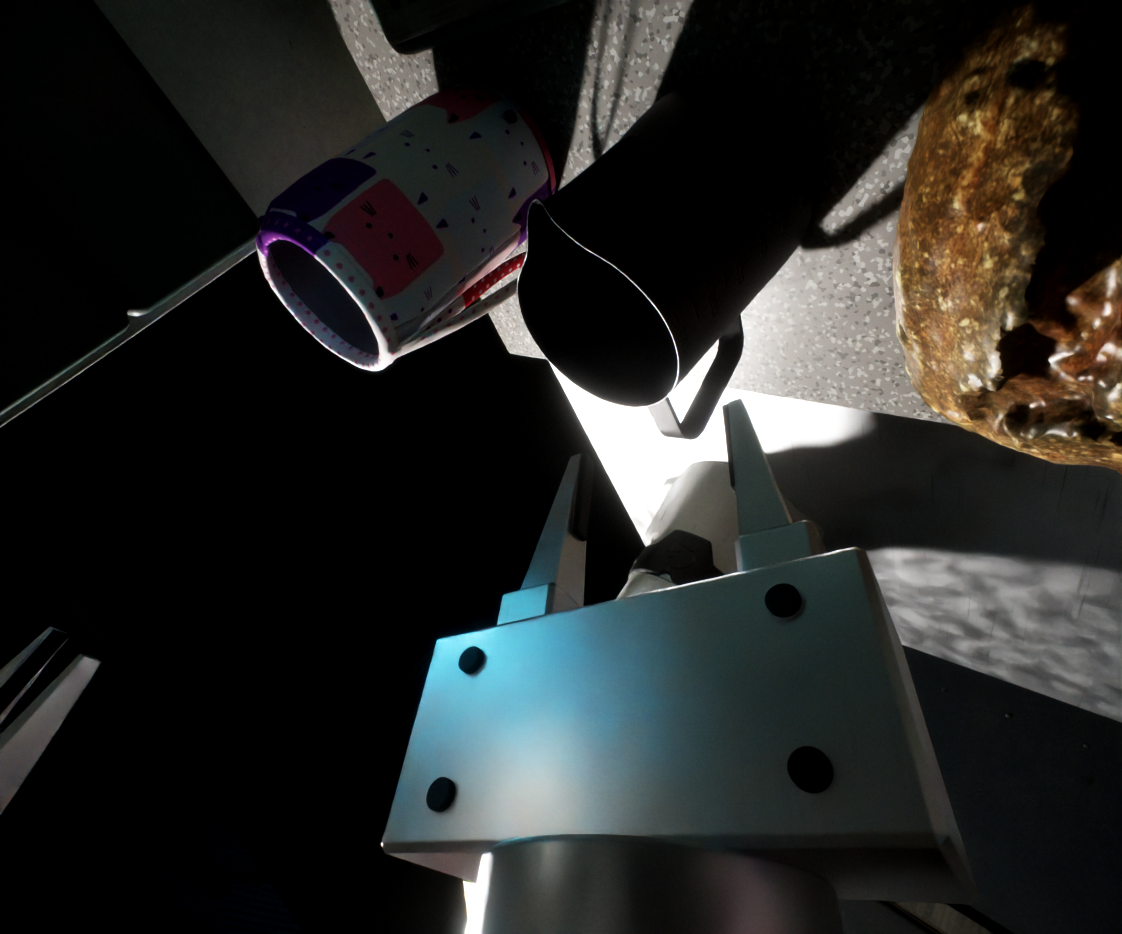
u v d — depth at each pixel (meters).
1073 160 0.144
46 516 19.666
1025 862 1.084
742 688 0.098
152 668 6.384
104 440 14.163
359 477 5.585
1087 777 1.133
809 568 0.106
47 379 0.085
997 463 0.423
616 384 0.272
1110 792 1.109
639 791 0.096
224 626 6.439
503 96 0.309
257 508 6.598
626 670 0.112
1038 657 0.557
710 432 0.590
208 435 8.614
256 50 0.350
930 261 0.186
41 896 7.571
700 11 0.234
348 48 0.357
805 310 0.310
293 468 6.718
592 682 0.114
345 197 0.262
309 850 4.412
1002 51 0.155
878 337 0.297
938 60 0.204
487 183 0.296
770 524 0.132
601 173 0.220
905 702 0.086
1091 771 1.136
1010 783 1.163
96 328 0.087
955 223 0.173
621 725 0.105
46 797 9.505
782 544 0.125
